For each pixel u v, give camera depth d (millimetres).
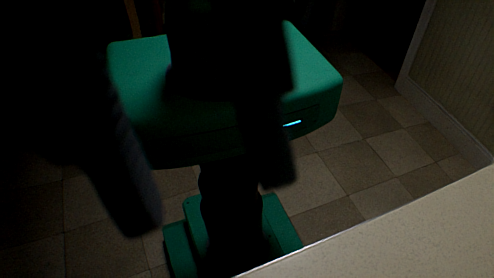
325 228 1358
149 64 434
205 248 922
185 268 966
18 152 1204
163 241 1134
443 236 317
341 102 1967
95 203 1144
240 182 656
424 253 299
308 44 566
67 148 54
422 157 1803
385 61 2479
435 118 2003
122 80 397
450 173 1772
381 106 2038
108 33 998
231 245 794
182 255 991
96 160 58
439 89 1914
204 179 645
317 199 1447
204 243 932
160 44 477
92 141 56
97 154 58
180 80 402
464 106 1799
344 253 280
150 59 443
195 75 386
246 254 860
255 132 75
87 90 52
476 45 1584
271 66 67
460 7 1569
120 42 459
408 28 3142
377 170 1652
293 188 1456
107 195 63
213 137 419
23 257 948
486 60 1567
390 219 316
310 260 269
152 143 379
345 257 278
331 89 502
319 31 2600
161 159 405
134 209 69
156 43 477
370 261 281
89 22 935
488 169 406
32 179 1137
